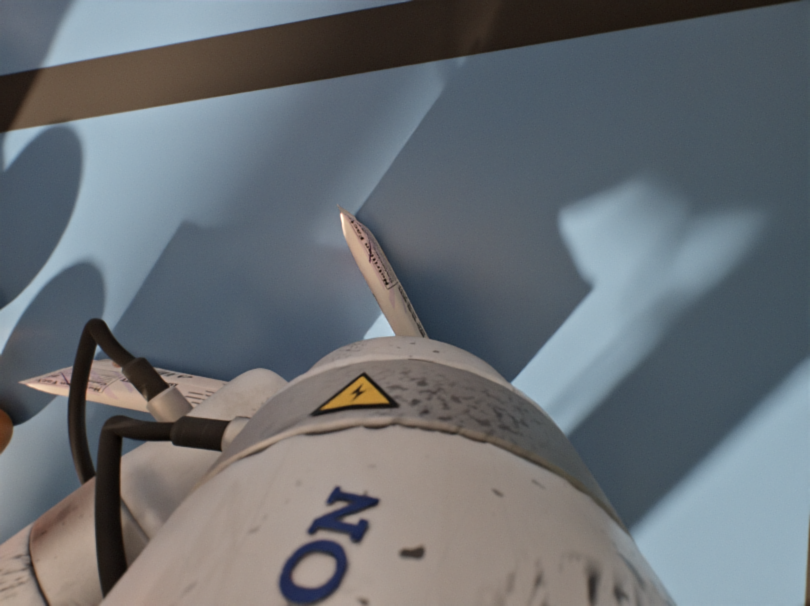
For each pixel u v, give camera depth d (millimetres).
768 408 204
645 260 197
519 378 213
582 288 202
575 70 187
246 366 225
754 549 217
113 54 203
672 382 206
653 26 181
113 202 216
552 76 188
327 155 202
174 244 217
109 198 216
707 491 214
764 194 188
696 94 184
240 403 124
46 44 205
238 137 205
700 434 209
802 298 194
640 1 180
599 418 212
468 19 187
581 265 200
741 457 209
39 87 209
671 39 181
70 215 219
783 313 196
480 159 196
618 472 216
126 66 204
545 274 203
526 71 188
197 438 93
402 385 53
